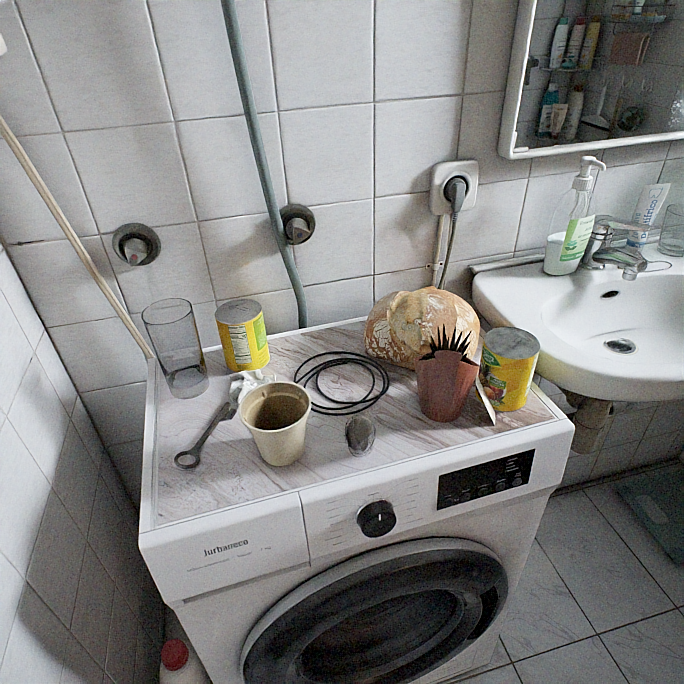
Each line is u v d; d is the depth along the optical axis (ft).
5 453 2.055
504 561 2.834
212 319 2.927
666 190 3.018
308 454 2.137
